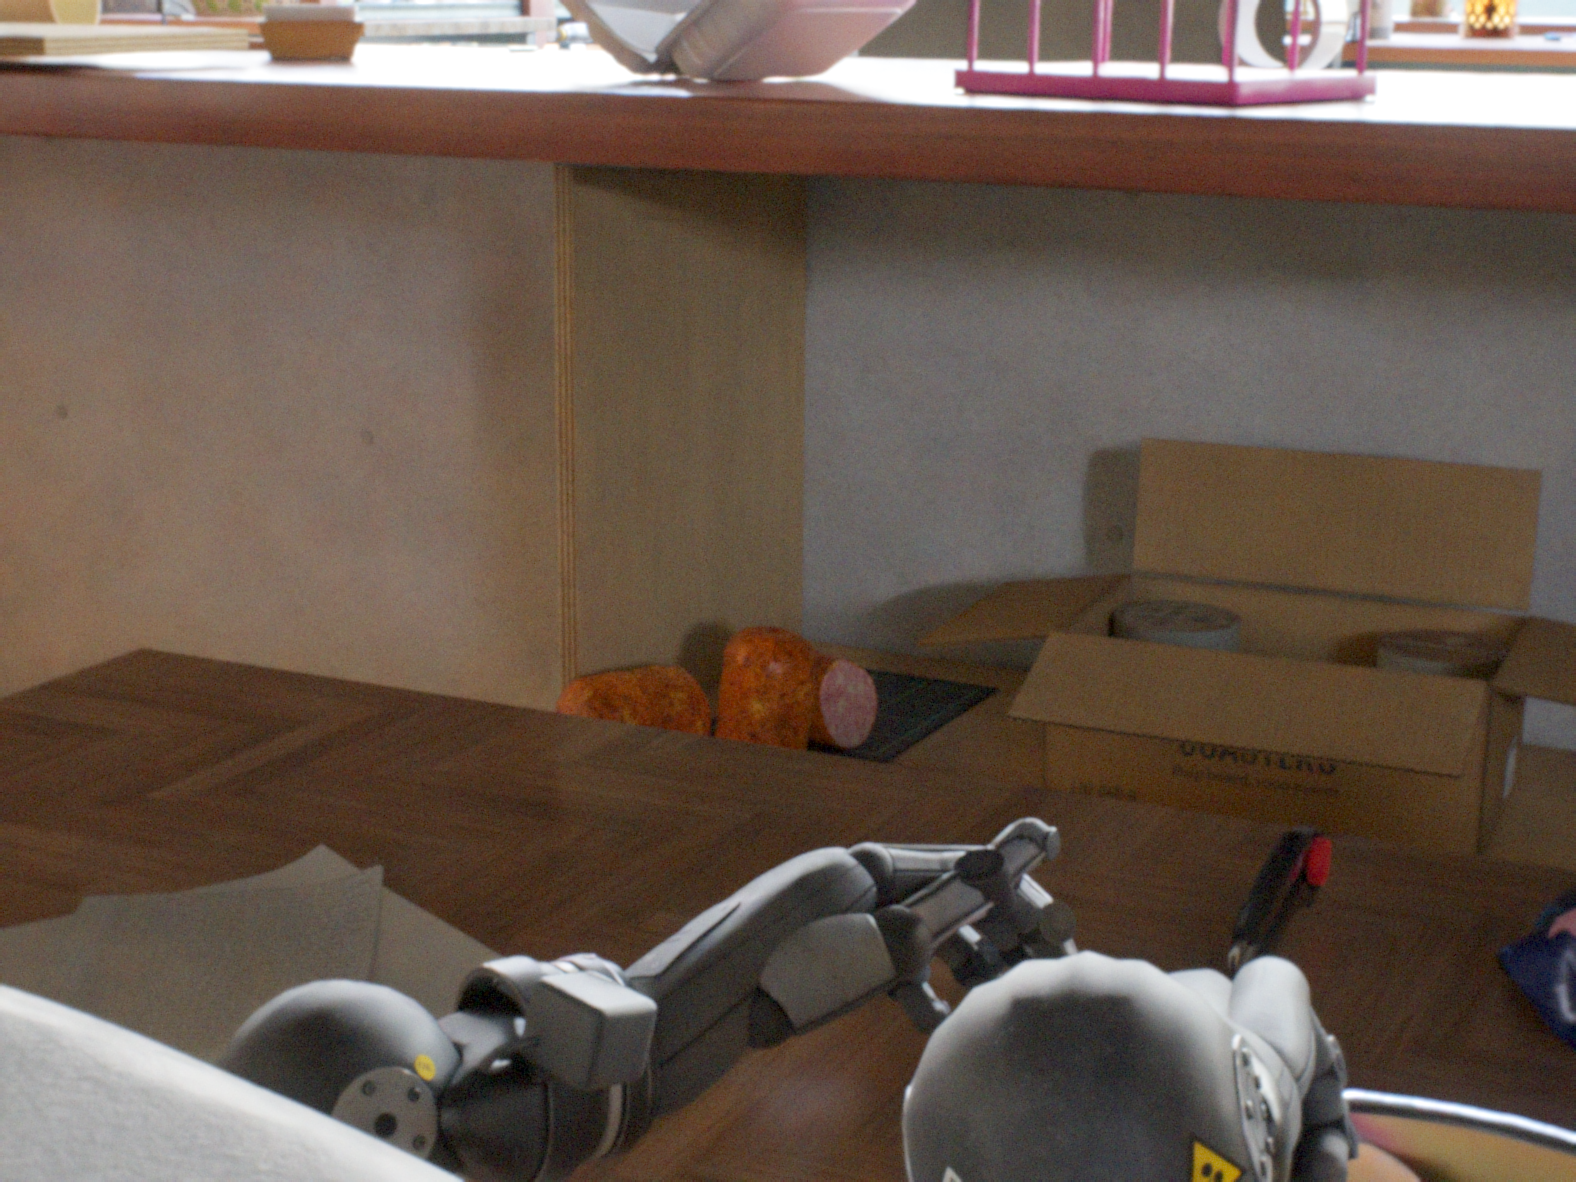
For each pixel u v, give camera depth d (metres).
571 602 1.980
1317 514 1.985
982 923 0.810
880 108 1.668
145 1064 0.256
